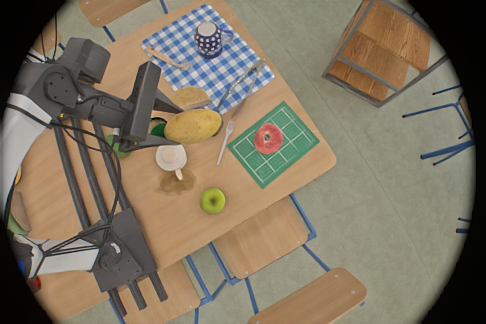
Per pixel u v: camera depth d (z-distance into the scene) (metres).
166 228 0.612
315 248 1.327
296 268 1.309
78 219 0.616
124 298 0.857
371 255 1.316
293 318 0.564
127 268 0.560
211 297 0.879
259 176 0.632
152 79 0.307
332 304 0.542
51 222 0.614
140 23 1.589
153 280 0.572
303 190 1.383
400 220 1.348
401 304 1.259
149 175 0.636
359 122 1.453
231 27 0.712
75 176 0.636
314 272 1.304
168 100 0.383
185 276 0.873
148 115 0.301
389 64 1.248
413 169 1.401
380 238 1.332
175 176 0.635
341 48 1.180
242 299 1.282
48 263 0.303
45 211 0.619
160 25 0.718
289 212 0.912
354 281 0.574
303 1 1.617
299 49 1.542
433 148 1.425
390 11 1.067
